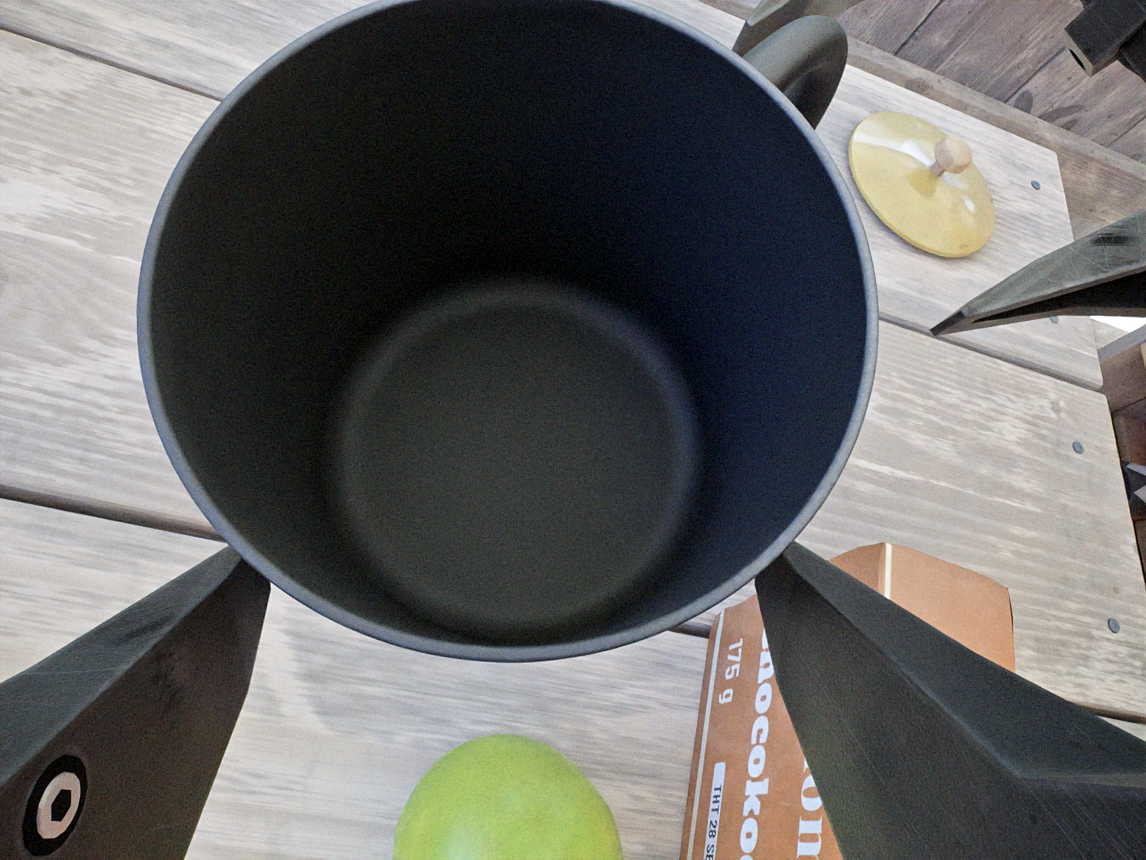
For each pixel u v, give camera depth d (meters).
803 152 0.108
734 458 0.150
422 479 0.168
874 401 0.451
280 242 0.127
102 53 0.373
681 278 0.155
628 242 0.157
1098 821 0.064
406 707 0.310
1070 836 0.067
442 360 0.175
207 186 0.105
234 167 0.109
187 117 0.373
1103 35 0.176
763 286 0.131
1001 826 0.075
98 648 0.090
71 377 0.314
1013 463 0.470
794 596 0.112
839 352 0.107
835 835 0.105
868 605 0.102
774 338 0.132
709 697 0.342
